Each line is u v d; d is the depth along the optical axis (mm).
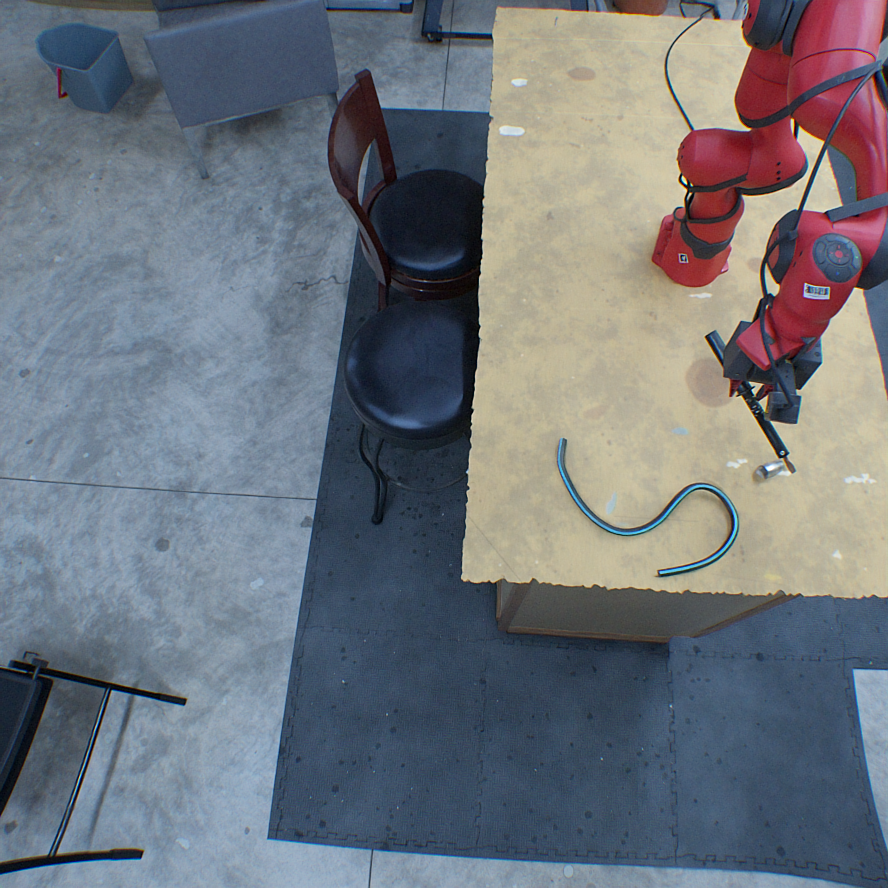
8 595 2221
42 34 3041
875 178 911
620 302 1578
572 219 1682
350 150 1885
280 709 2077
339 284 2742
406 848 1907
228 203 2926
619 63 1930
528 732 2038
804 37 919
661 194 1716
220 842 1919
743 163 1273
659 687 2088
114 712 2070
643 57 1943
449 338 1745
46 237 2865
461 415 1667
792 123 1832
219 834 1928
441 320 1768
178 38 2366
